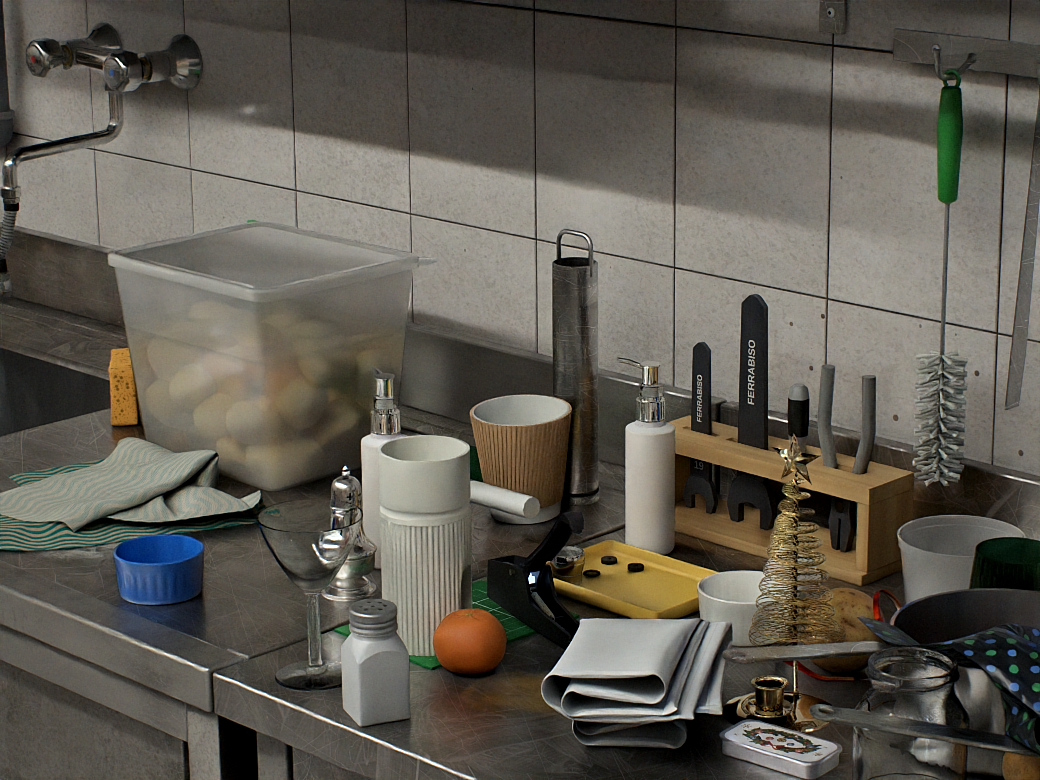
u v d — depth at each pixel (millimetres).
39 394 3331
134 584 2428
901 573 2483
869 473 2473
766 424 2549
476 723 2146
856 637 2196
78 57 3299
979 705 2007
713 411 2704
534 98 2834
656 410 2502
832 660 2201
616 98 2746
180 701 2324
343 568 2429
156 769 2426
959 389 2456
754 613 2292
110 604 2425
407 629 2280
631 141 2743
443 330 2998
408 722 2150
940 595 2159
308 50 3081
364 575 2440
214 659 2289
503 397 2686
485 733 2126
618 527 2626
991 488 2471
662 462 2508
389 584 2282
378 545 2509
